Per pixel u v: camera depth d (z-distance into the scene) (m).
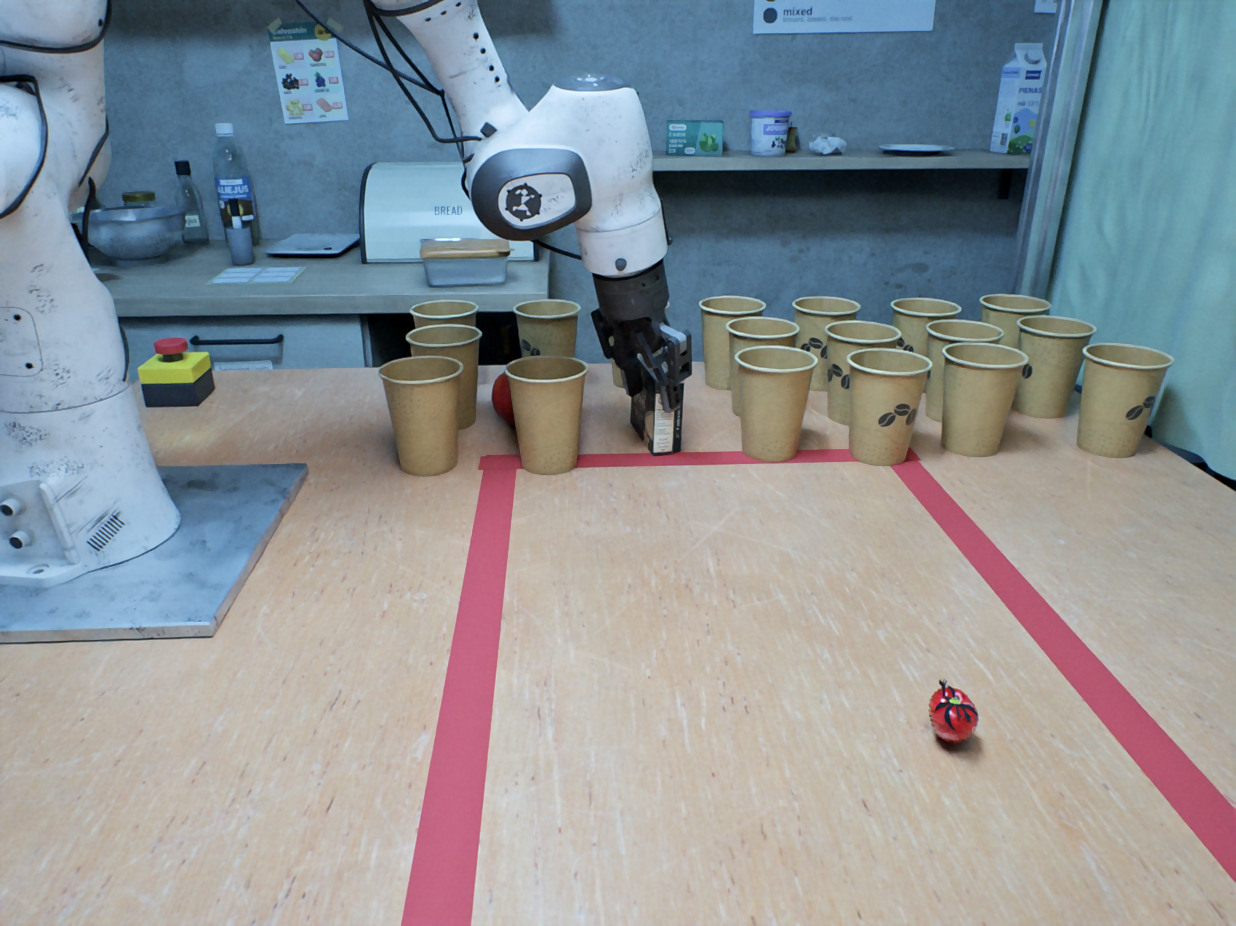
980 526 0.883
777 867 0.511
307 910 0.486
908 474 0.994
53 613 0.722
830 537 0.864
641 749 0.599
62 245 0.695
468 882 0.502
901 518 0.899
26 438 0.745
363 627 0.728
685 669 0.677
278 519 0.885
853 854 0.519
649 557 0.829
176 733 0.614
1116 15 1.154
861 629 0.724
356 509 0.919
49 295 0.705
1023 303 1.270
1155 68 1.090
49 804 0.555
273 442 1.081
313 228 2.239
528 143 0.823
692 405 1.194
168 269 1.915
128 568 0.786
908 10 2.102
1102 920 0.479
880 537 0.863
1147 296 1.109
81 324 0.735
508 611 0.749
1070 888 0.498
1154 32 1.086
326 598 0.767
